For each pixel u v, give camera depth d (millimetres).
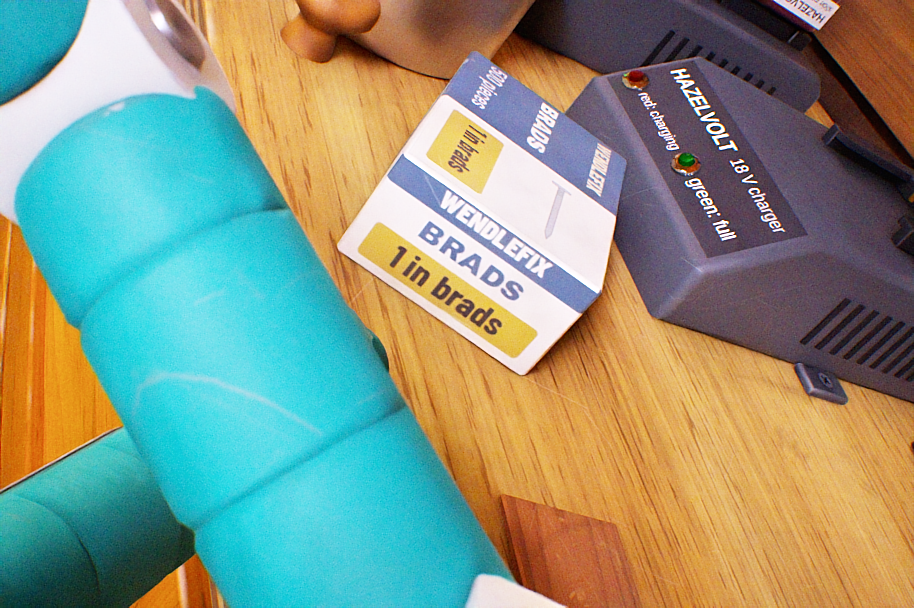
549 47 476
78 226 55
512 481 258
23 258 474
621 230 378
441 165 268
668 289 352
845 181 413
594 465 281
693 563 276
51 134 57
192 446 54
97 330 56
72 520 85
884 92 663
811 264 351
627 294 358
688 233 353
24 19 53
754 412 352
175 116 56
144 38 55
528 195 284
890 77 661
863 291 370
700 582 272
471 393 273
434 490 56
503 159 290
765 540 303
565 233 281
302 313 56
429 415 258
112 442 98
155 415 55
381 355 143
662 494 289
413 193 268
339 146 319
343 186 306
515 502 249
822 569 309
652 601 256
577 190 303
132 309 54
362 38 371
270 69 328
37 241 57
